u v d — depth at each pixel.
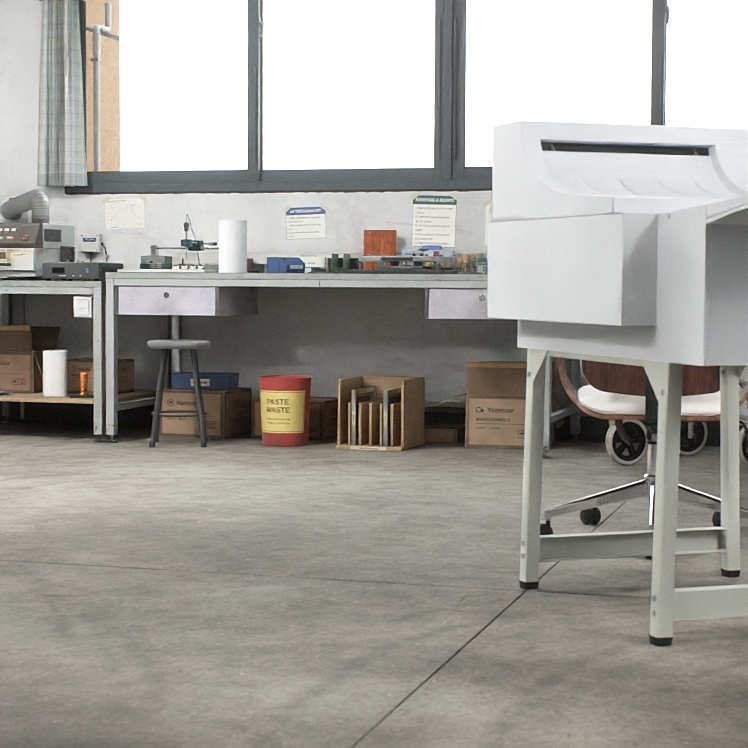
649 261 3.451
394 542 4.782
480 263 7.276
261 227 8.160
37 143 8.470
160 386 7.401
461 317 7.097
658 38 7.596
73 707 2.940
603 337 3.690
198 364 8.288
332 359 8.094
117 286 7.529
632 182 3.936
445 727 2.823
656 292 3.460
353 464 6.757
